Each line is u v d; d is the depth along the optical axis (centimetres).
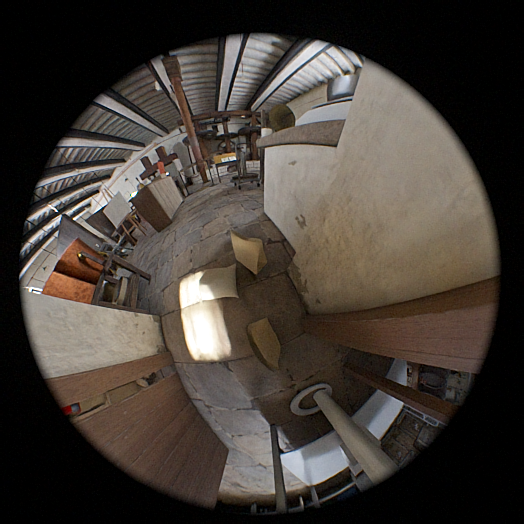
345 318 18.9
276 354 31.0
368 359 27.2
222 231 83.3
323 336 29.7
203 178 171.5
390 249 6.3
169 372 27.7
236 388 31.5
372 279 12.0
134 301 34.5
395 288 6.1
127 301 28.3
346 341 16.6
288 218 60.5
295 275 55.2
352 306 19.6
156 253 79.3
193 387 26.5
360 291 16.2
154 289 58.9
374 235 9.0
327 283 30.4
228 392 29.1
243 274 64.9
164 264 70.9
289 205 51.6
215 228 85.8
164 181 60.5
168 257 74.2
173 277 64.4
